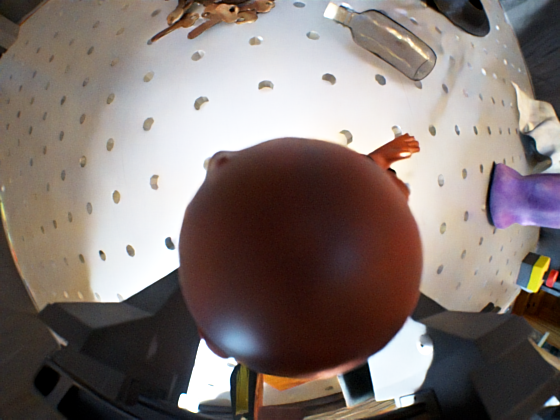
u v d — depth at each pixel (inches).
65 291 4.79
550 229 6.51
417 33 4.73
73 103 3.85
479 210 5.93
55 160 4.02
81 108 3.97
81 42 3.35
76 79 3.68
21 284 3.92
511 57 5.28
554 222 2.58
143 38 3.93
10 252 3.72
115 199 4.78
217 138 4.77
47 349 3.90
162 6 3.75
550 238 6.51
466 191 5.71
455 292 6.37
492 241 6.37
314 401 6.21
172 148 4.68
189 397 5.96
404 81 4.97
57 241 4.41
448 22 4.70
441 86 5.10
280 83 4.72
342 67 4.78
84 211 4.51
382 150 2.84
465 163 5.56
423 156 5.33
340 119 4.98
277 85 4.73
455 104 5.24
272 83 4.76
